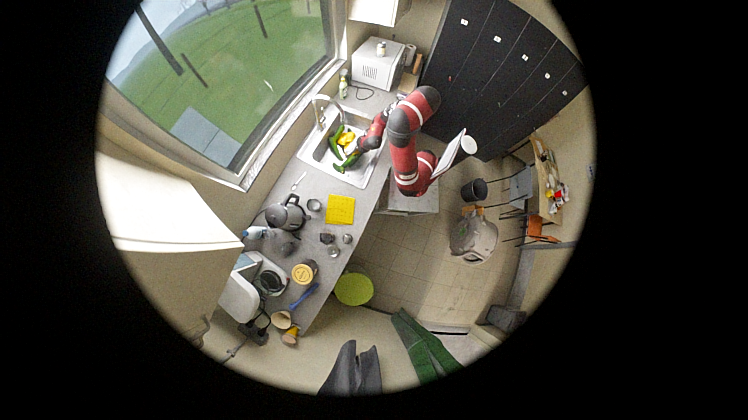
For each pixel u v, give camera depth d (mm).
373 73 1153
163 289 73
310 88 1002
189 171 359
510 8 426
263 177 788
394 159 544
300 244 745
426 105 432
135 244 56
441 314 968
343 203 848
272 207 637
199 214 254
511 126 1117
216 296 194
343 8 780
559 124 877
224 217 567
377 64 1063
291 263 691
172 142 318
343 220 804
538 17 422
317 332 554
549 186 877
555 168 962
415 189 648
